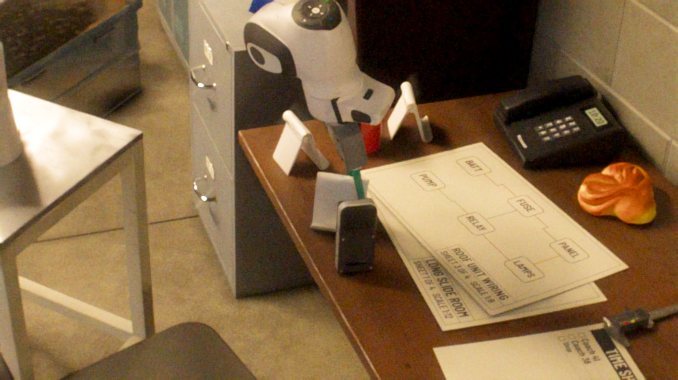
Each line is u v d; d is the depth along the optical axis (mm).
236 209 2524
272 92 2419
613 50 2038
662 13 1876
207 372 1737
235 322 2565
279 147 1867
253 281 2644
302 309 2632
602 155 1936
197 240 2858
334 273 1592
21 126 1967
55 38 3139
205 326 1838
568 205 1809
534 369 1426
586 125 1952
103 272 2694
